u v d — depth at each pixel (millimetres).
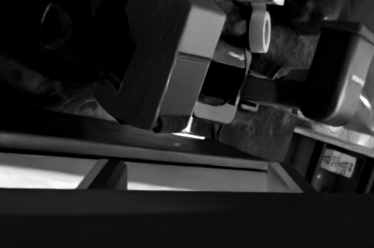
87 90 424
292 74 485
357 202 73
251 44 562
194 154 403
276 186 127
